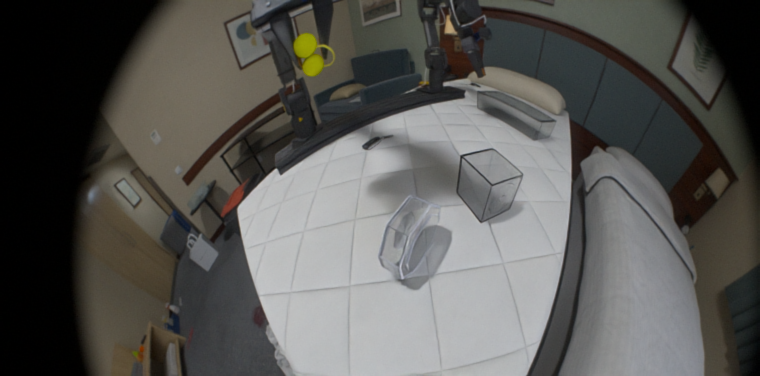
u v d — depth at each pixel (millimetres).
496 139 437
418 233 200
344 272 255
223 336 761
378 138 430
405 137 443
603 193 508
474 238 273
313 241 286
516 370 181
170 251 1023
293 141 439
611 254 360
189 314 804
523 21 537
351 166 388
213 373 606
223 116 762
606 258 377
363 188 342
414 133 453
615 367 197
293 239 292
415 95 568
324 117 1715
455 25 275
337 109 1473
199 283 986
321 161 421
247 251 290
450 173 352
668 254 293
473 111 559
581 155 1011
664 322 185
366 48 1429
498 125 495
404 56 1228
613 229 390
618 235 362
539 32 531
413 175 352
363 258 264
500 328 208
